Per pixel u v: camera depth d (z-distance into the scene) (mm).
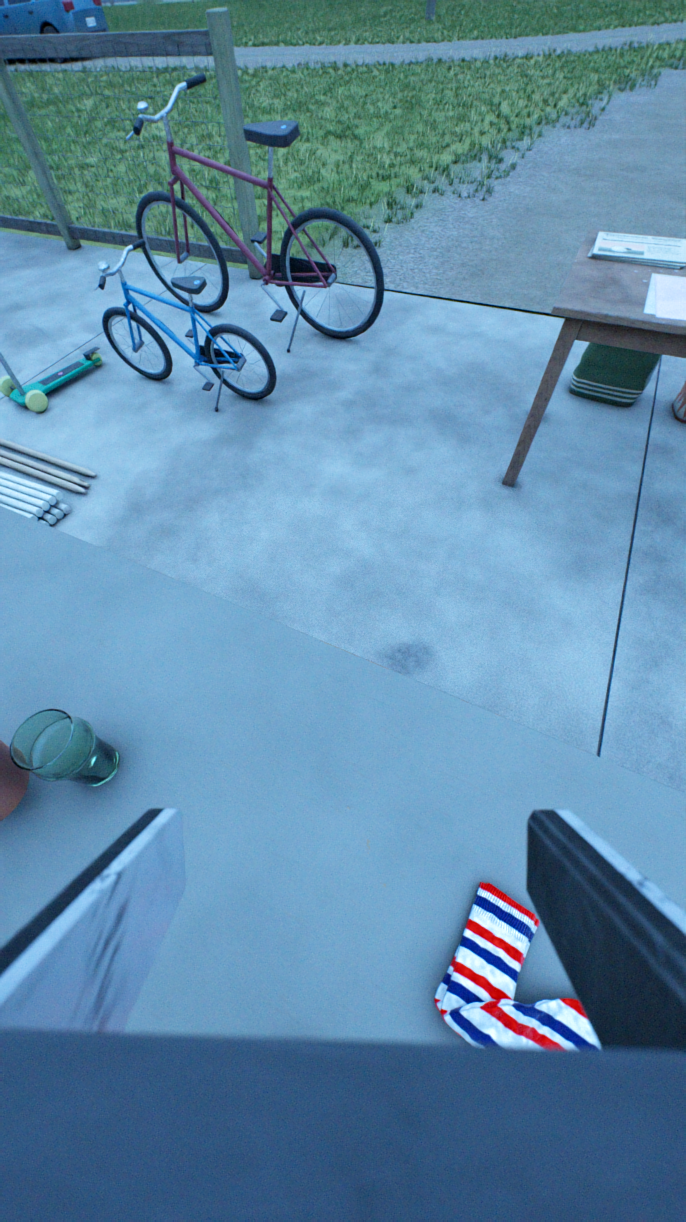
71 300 3224
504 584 1619
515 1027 394
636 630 1487
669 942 54
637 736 1292
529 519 1795
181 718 602
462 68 8246
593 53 8476
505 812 518
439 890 478
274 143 1935
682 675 1390
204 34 2374
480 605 1573
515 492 1886
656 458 1964
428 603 1588
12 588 745
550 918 82
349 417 2248
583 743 1288
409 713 591
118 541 1835
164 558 1770
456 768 548
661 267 1416
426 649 1485
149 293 2033
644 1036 55
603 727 1316
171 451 2160
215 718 600
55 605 721
